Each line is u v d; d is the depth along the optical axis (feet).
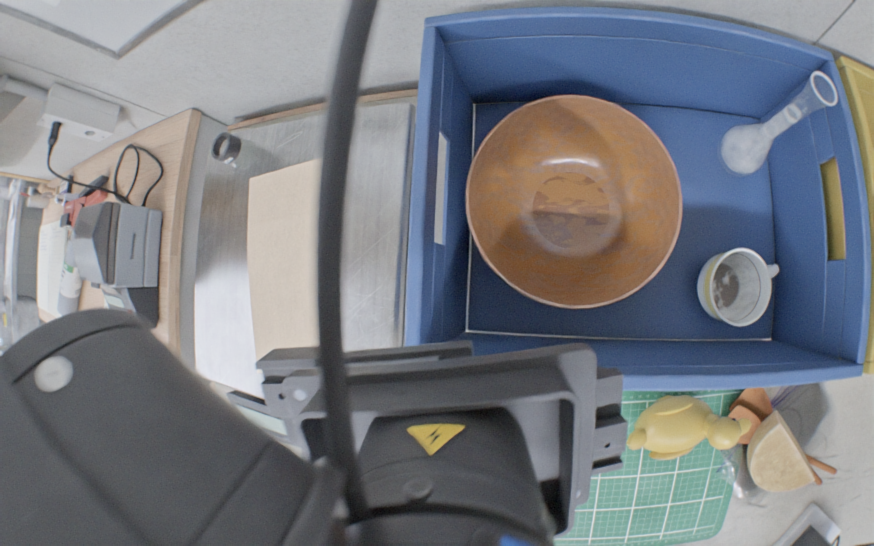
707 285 0.968
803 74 0.680
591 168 1.185
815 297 0.776
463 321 1.320
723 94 0.980
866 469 0.787
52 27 0.562
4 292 4.410
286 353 0.460
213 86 1.439
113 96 1.294
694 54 0.813
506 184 1.206
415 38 1.195
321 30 1.117
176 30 0.941
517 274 1.096
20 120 1.115
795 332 0.877
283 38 1.140
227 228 1.506
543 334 1.281
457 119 1.140
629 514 1.176
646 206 1.059
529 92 1.250
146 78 1.219
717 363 0.773
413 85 1.577
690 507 1.101
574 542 1.229
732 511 1.044
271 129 1.457
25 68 0.715
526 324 1.297
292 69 1.384
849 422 0.879
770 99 0.899
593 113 1.031
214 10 0.891
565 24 0.821
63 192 2.157
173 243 1.623
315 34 1.139
